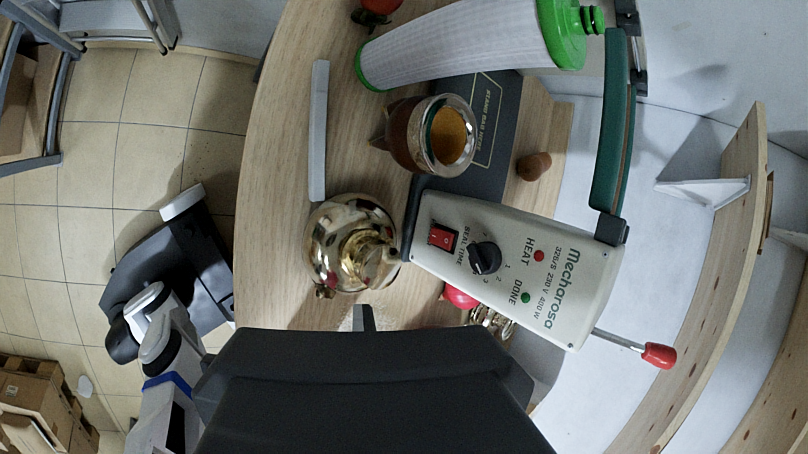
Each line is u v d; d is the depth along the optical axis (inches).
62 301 16.59
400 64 8.64
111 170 21.64
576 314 7.67
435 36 6.74
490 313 21.99
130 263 23.11
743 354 7.56
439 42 6.78
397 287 16.51
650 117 15.99
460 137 10.71
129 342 19.49
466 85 13.82
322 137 10.24
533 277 9.06
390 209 14.40
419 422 2.01
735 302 5.76
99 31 9.74
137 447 6.83
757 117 3.82
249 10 16.88
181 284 29.28
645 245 17.21
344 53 10.04
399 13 10.79
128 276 23.09
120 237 24.99
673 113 13.97
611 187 7.71
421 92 13.29
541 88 21.27
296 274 11.95
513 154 20.71
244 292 10.44
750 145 5.10
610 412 17.49
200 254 29.87
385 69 9.39
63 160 14.15
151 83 22.26
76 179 16.95
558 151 23.83
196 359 17.98
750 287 8.10
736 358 8.13
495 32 5.32
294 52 8.71
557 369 22.99
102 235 22.43
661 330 15.17
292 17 8.00
